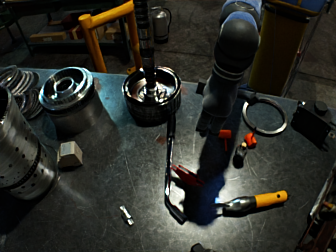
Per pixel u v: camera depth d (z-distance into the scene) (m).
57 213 0.688
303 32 1.337
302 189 0.703
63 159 0.751
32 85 1.097
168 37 2.886
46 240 0.626
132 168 0.791
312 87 2.259
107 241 0.635
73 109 0.794
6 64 2.878
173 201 0.714
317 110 0.741
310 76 2.372
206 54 2.626
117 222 0.674
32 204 0.703
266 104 0.943
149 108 0.841
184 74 2.419
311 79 2.340
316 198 0.675
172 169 0.728
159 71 0.960
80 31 2.521
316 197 0.678
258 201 0.649
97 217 0.684
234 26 0.354
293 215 0.651
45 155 0.722
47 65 2.711
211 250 0.572
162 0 3.697
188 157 0.809
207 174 0.766
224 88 0.431
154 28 2.636
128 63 2.584
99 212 0.695
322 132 0.753
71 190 0.742
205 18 3.199
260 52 1.646
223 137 0.831
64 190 0.742
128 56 2.581
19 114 0.562
